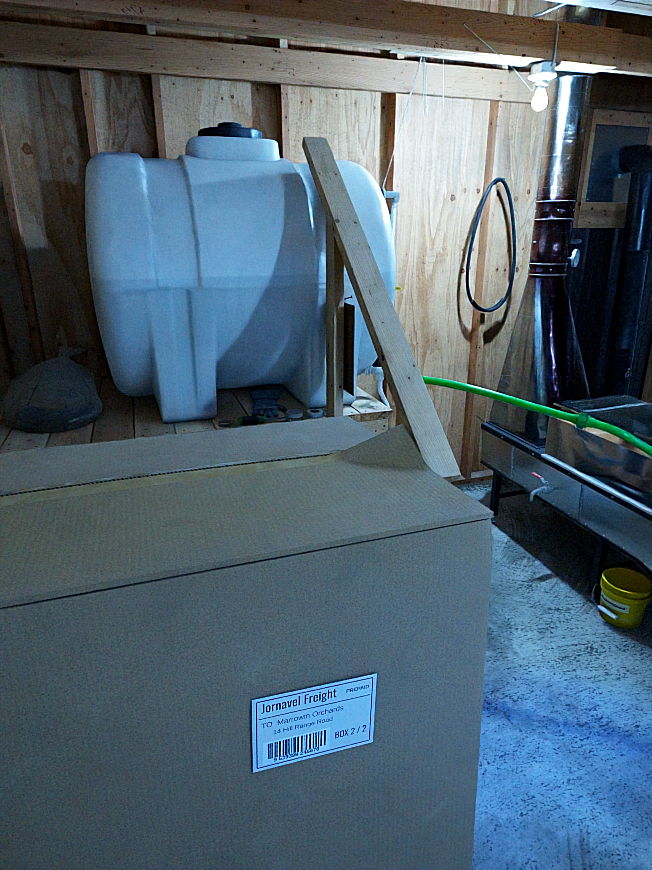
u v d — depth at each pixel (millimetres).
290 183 2045
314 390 2215
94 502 700
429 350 3486
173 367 1993
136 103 2578
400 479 763
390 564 628
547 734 1902
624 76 3317
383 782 713
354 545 606
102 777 579
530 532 3187
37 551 596
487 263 3324
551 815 1637
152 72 2455
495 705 2020
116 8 1800
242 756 629
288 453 868
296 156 2874
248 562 574
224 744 617
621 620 2396
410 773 724
